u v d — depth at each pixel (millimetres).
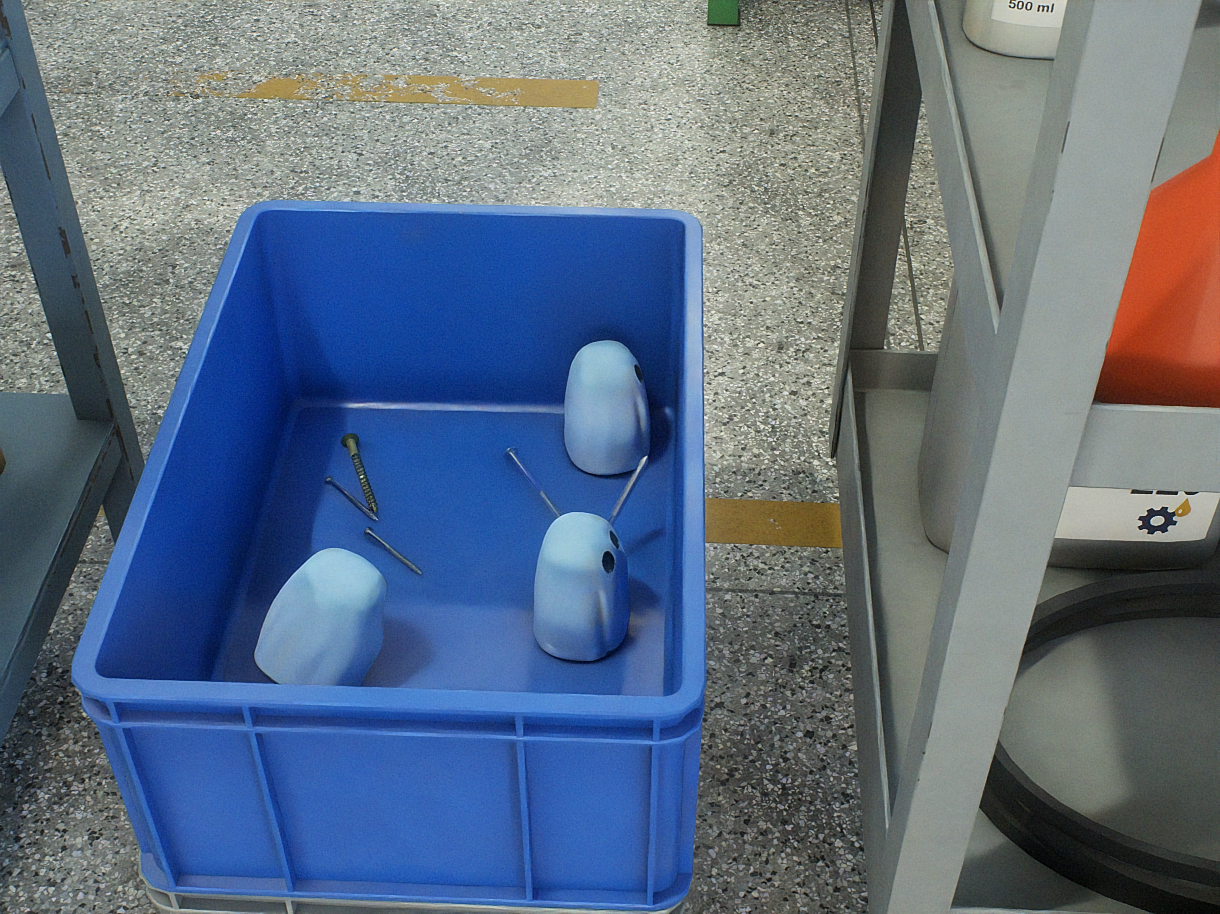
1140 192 472
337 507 1014
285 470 1039
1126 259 489
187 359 873
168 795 762
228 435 929
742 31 1854
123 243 1531
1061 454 545
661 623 942
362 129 1688
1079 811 835
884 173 976
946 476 936
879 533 988
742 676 1134
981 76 771
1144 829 826
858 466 982
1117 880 781
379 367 1068
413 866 796
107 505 1178
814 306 1458
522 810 746
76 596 1189
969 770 670
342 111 1716
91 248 1525
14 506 1055
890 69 927
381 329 1046
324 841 784
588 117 1707
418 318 1038
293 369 1071
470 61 1798
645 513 1011
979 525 571
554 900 801
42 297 1046
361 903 808
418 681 908
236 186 1606
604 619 897
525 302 1026
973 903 794
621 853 781
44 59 1802
